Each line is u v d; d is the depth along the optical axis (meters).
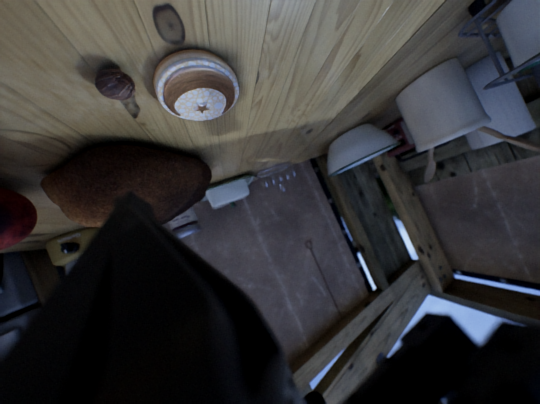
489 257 0.772
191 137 0.229
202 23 0.115
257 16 0.125
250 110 0.228
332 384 0.630
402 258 0.896
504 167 0.635
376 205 0.898
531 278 0.684
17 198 0.167
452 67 0.341
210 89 0.155
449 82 0.342
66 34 0.094
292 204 0.759
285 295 0.679
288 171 0.782
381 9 0.165
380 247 0.859
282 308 0.666
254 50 0.149
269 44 0.150
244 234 0.666
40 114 0.125
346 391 0.643
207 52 0.131
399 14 0.180
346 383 0.649
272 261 0.685
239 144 0.309
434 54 0.299
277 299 0.666
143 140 0.196
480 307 0.726
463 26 0.229
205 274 0.058
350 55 0.208
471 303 0.751
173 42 0.118
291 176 0.783
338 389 0.634
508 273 0.738
